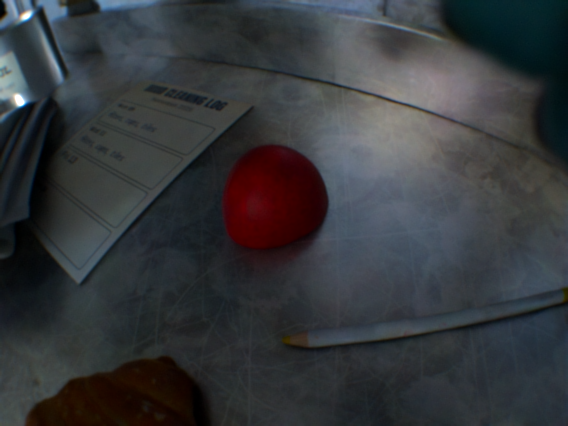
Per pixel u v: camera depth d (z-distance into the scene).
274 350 0.163
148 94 0.305
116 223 0.212
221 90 0.298
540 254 0.182
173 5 0.292
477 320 0.156
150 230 0.210
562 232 0.190
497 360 0.149
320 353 0.161
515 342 0.153
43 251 0.205
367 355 0.159
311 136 0.251
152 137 0.262
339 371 0.155
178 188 0.229
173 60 0.350
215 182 0.230
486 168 0.226
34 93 0.332
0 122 0.229
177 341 0.167
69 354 0.162
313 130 0.255
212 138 0.254
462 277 0.178
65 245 0.205
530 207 0.203
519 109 0.214
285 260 0.192
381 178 0.223
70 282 0.190
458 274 0.180
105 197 0.227
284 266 0.190
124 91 0.321
